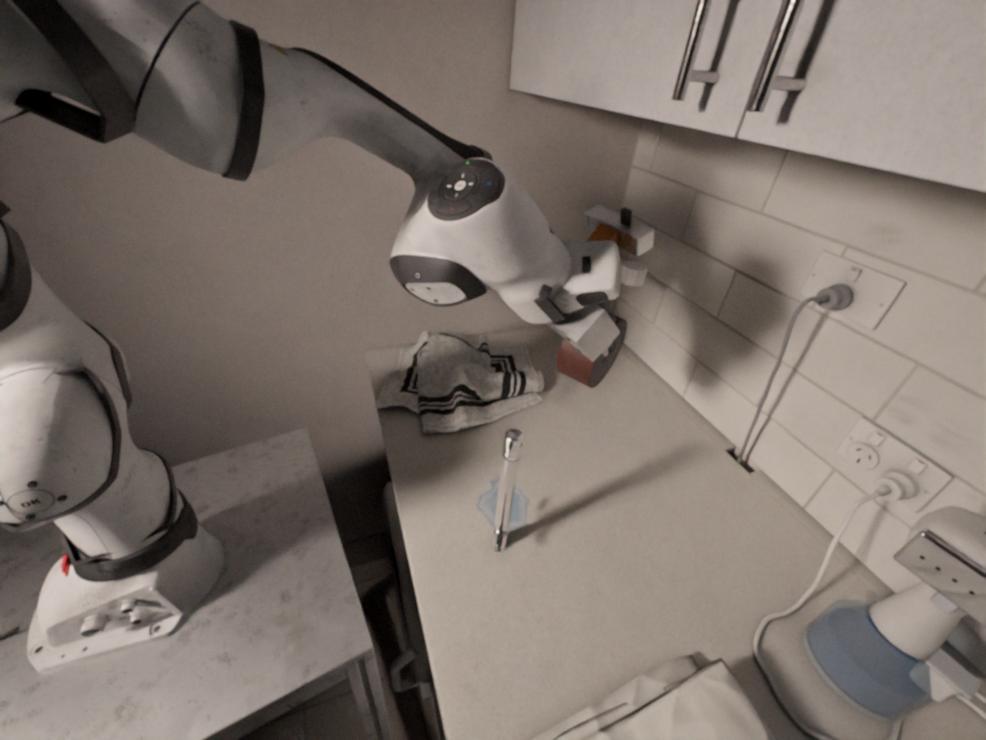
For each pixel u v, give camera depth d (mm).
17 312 363
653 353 1030
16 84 283
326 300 932
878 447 602
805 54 329
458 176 371
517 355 1043
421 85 770
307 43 683
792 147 347
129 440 460
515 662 513
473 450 786
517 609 563
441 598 568
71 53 258
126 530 505
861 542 650
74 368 441
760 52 361
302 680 547
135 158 689
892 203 556
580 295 439
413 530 646
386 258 926
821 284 643
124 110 287
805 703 500
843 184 605
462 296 442
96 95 271
